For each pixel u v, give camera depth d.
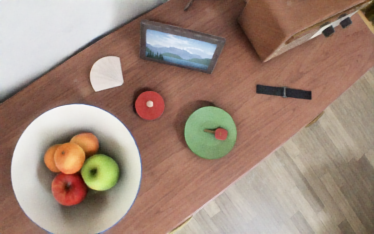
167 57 0.688
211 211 1.515
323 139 1.672
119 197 0.601
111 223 0.557
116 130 0.613
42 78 0.676
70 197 0.557
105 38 0.715
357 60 0.794
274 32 0.622
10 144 0.636
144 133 0.680
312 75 0.764
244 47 0.755
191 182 0.671
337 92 0.764
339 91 0.765
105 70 0.680
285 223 1.546
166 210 0.651
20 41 0.541
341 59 0.787
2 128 0.641
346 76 0.778
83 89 0.683
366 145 1.701
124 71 0.704
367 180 1.656
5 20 0.464
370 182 1.656
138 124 0.683
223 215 1.518
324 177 1.626
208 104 0.713
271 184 1.581
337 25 0.786
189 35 0.603
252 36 0.716
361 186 1.643
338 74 0.776
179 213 0.653
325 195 1.605
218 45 0.617
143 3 0.729
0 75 0.589
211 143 0.689
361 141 1.702
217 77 0.729
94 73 0.678
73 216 0.587
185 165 0.677
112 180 0.585
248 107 0.723
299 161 1.627
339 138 1.687
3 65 0.567
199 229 1.489
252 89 0.734
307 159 1.635
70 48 0.693
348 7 0.611
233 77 0.735
